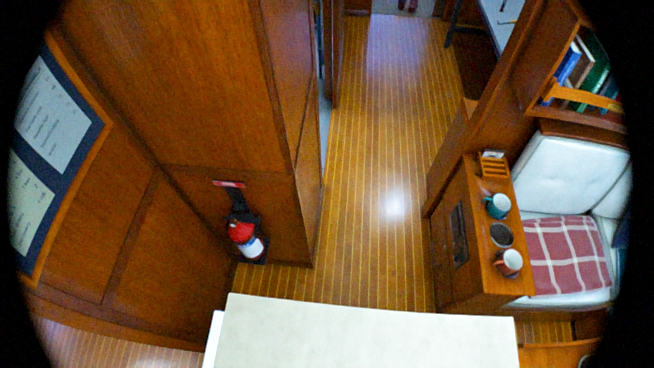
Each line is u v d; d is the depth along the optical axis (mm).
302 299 1628
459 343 683
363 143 2177
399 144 2156
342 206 1915
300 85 913
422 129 2221
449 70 2571
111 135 727
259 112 688
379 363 674
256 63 572
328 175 2045
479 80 2494
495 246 1053
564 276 1142
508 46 873
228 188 1016
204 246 1331
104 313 719
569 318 1340
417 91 2439
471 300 1122
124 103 710
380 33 2903
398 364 670
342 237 1805
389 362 674
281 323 731
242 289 1670
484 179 1199
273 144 784
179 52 566
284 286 1669
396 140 2177
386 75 2559
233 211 1188
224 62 578
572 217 1287
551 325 1460
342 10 2162
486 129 1144
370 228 1827
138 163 848
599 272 1138
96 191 689
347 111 2353
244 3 469
